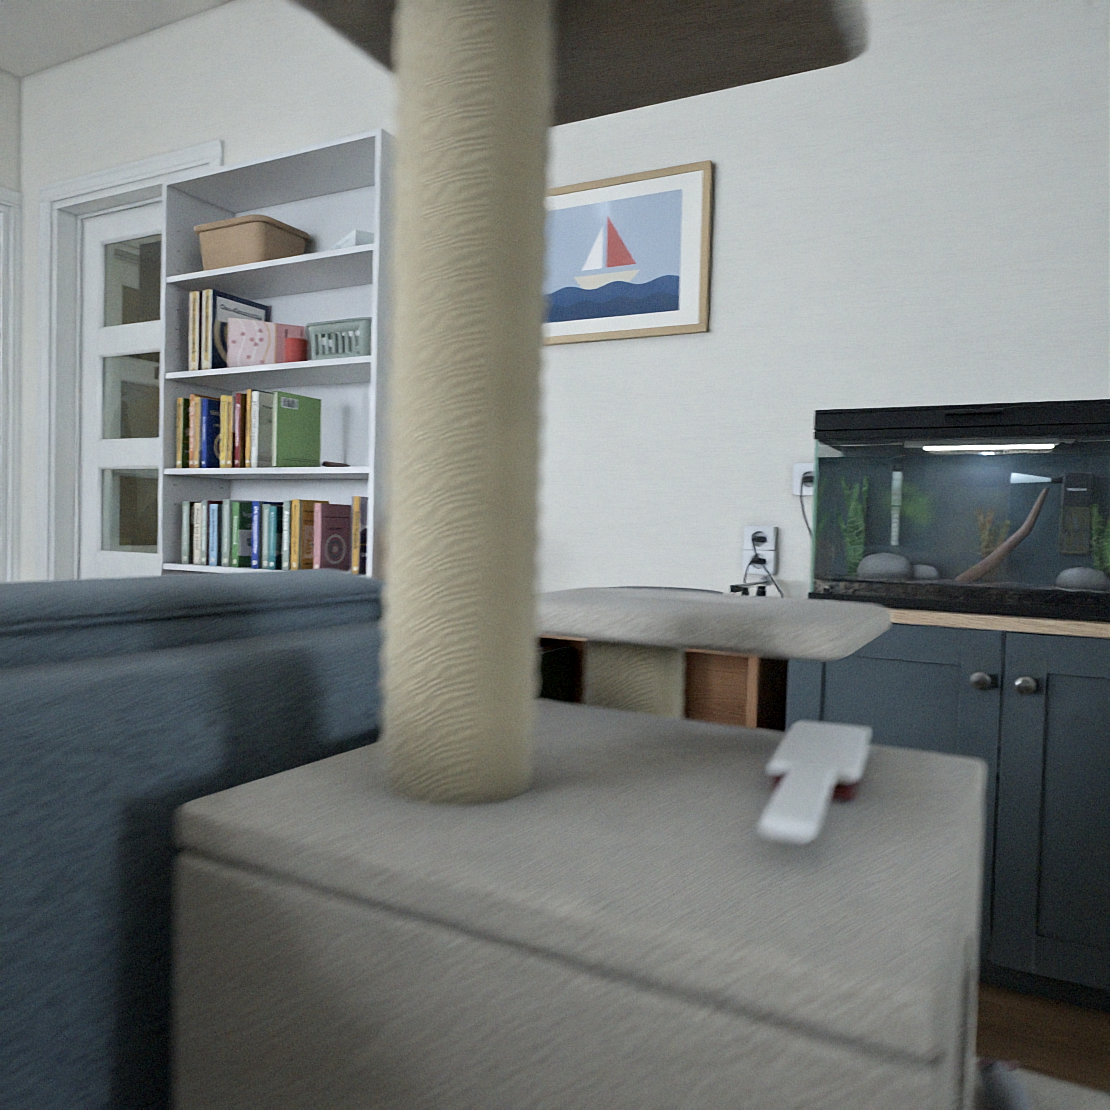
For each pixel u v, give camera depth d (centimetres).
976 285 200.9
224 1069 43.3
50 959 43.8
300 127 298.0
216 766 52.7
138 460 357.0
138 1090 49.0
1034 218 195.2
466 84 44.2
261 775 55.9
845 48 53.7
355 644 66.0
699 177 229.4
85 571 374.5
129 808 47.4
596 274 244.3
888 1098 28.5
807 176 218.5
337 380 279.9
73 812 44.6
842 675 178.8
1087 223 190.5
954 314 203.2
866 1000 28.8
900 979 29.0
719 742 60.7
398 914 38.3
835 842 41.7
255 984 42.2
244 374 273.2
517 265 45.5
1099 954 157.6
